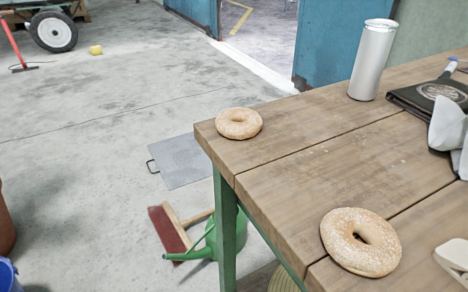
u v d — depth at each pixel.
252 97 2.359
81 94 2.450
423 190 0.398
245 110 0.532
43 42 3.171
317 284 0.300
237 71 2.802
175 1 4.464
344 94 0.636
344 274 0.302
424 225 0.350
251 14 4.754
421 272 0.302
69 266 1.177
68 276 1.143
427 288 0.289
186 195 1.490
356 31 1.746
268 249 1.229
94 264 1.183
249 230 1.310
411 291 0.286
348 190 0.400
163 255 0.932
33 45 3.572
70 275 1.146
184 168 1.649
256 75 2.719
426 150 0.471
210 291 1.088
